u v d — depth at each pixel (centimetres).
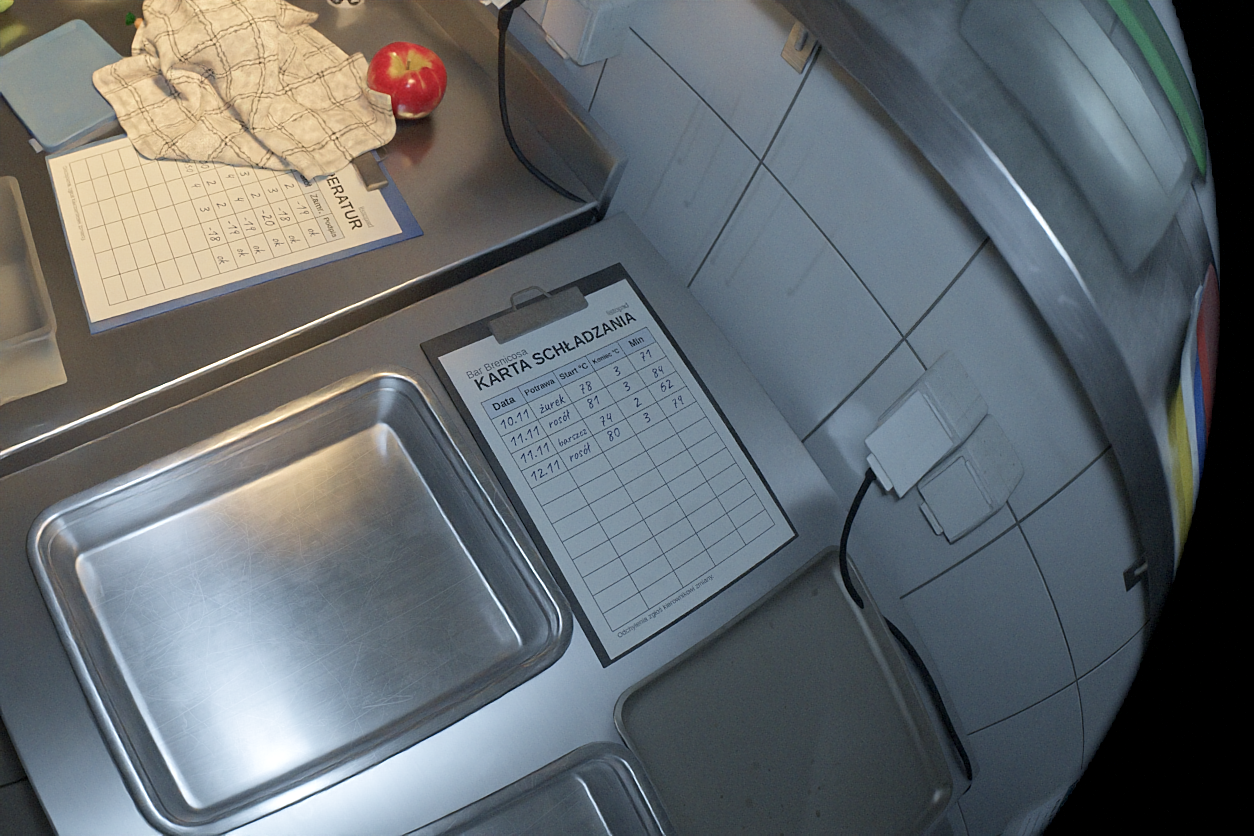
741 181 69.7
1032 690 43.9
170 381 72.8
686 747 55.2
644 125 79.4
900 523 61.5
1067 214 23.5
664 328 76.8
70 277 78.4
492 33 91.4
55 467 67.9
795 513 66.4
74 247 79.8
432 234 82.4
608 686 58.6
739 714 56.4
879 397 61.2
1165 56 16.2
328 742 56.4
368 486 68.0
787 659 58.8
